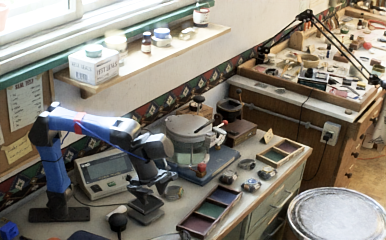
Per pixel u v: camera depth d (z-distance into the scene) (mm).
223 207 1779
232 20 2440
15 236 1594
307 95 2489
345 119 2345
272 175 1936
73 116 1431
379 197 3198
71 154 1867
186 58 2246
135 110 2090
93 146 1956
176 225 1663
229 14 2395
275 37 2917
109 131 1399
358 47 3081
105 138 1417
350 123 2387
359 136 2426
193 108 2251
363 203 2170
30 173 1722
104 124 1408
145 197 1480
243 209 1786
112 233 1646
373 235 1992
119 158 1857
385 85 2378
